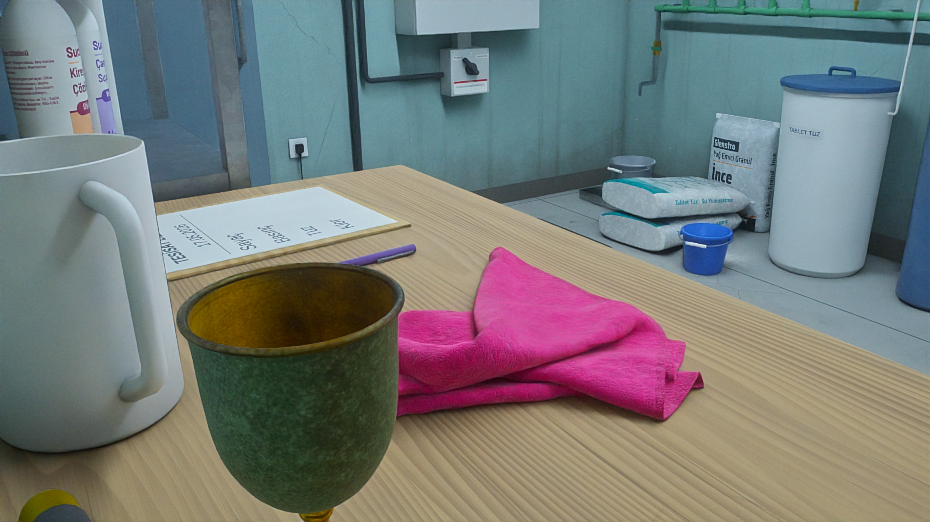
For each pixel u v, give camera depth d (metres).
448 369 0.451
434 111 3.709
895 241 3.135
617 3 4.122
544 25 3.908
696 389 0.484
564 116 4.150
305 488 0.245
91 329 0.409
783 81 2.908
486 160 3.957
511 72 3.883
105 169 0.397
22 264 0.385
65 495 0.354
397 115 3.608
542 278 0.660
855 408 0.458
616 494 0.386
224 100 0.970
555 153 4.191
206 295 0.265
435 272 0.690
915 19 2.601
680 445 0.426
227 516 0.375
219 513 0.377
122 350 0.424
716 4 3.575
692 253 3.032
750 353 0.529
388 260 0.723
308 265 0.288
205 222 0.836
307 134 3.396
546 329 0.519
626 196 3.353
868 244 3.242
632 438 0.434
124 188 0.410
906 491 0.382
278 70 3.243
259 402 0.229
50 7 0.891
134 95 2.664
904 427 0.437
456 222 0.834
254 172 2.993
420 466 0.412
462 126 3.819
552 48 3.977
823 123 2.788
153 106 1.416
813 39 3.270
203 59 2.763
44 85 0.896
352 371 0.235
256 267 0.711
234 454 0.243
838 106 2.742
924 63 2.890
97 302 0.407
